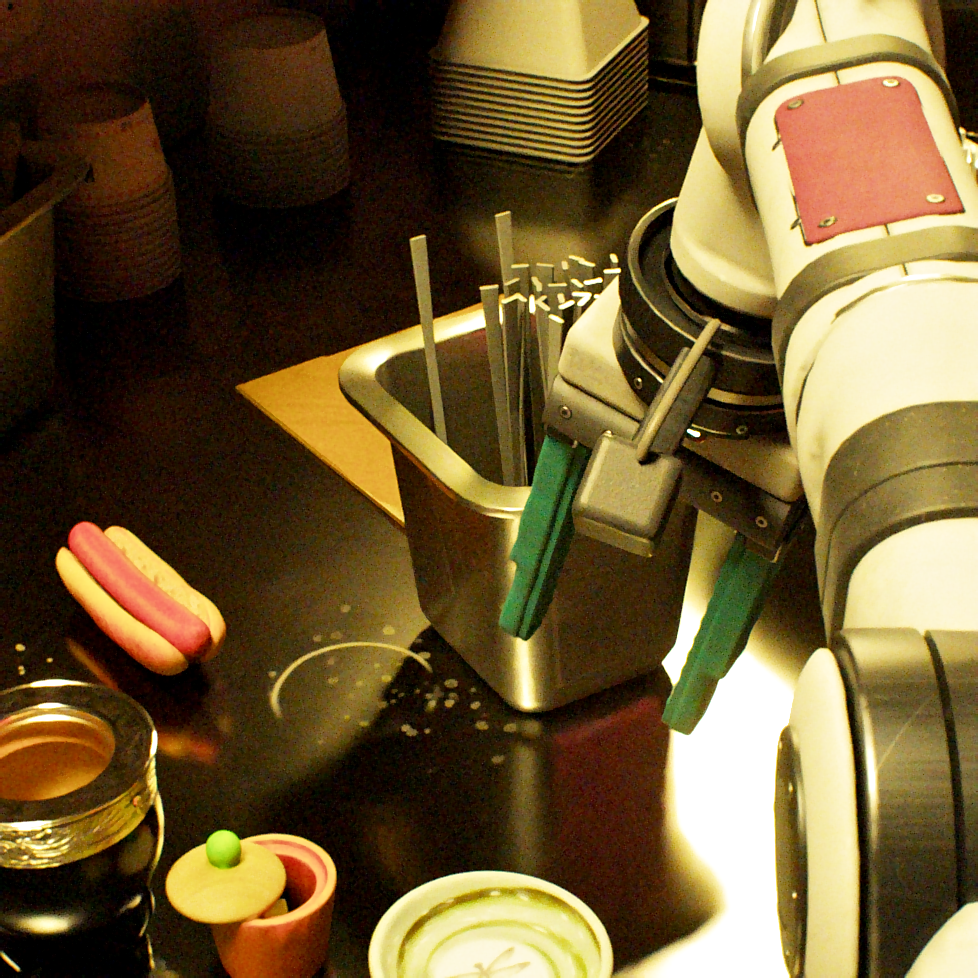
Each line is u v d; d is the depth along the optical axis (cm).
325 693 116.4
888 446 40.1
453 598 114.5
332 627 121.1
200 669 118.3
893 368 41.2
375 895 103.9
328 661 118.6
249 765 111.8
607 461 60.6
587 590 110.1
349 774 111.0
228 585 124.6
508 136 170.8
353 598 123.3
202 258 157.3
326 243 158.7
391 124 175.3
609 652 113.3
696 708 76.1
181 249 158.5
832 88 53.6
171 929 102.3
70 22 158.5
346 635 120.5
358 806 109.0
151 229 151.3
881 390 41.1
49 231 135.1
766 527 68.2
